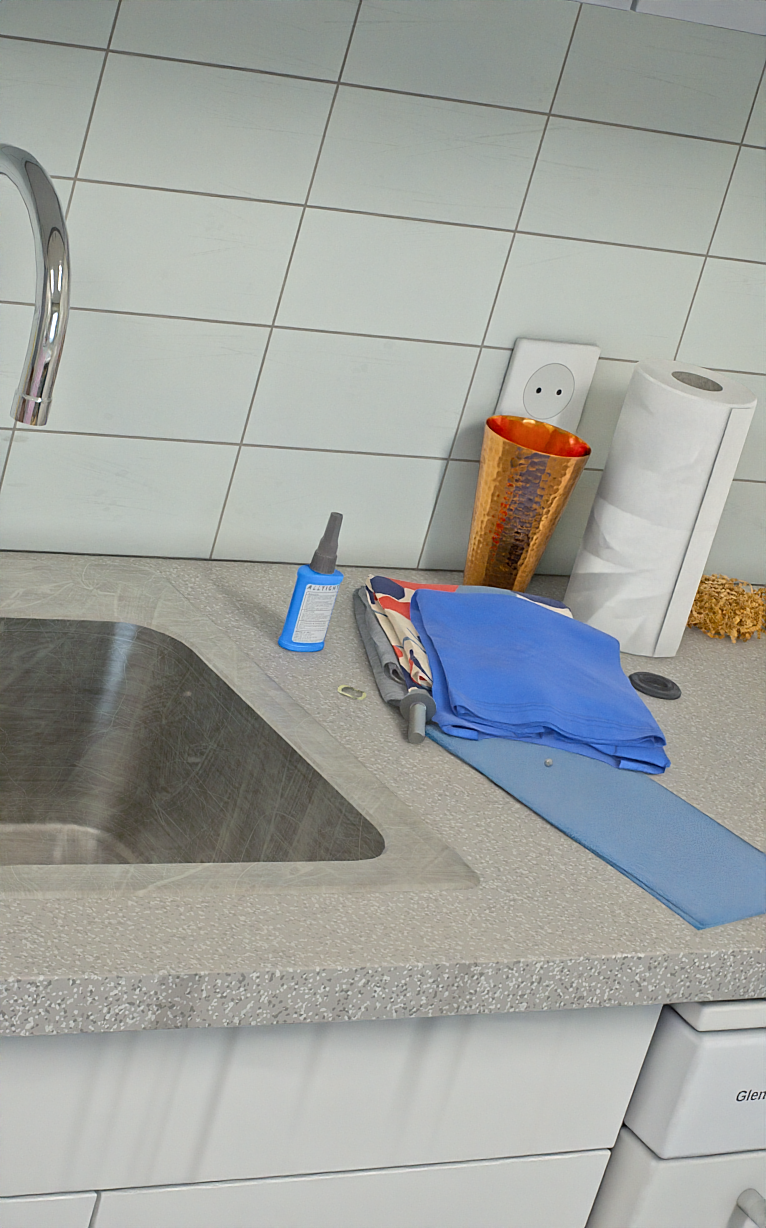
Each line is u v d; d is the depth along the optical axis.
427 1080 2.021
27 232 2.270
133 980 1.803
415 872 2.032
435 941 1.949
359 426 2.501
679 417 2.469
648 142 2.523
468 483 2.584
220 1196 1.973
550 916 2.029
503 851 2.107
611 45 2.461
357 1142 2.014
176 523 2.452
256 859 2.203
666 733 2.396
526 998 1.976
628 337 2.602
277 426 2.460
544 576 2.667
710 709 2.472
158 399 2.392
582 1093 2.103
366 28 2.340
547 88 2.449
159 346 2.372
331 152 2.373
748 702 2.510
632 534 2.507
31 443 2.351
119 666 2.323
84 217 2.289
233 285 2.381
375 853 2.085
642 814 2.225
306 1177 2.007
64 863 2.299
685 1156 2.127
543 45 2.428
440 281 2.479
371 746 2.216
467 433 2.560
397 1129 2.028
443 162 2.430
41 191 2.014
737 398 2.494
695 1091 2.100
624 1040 2.101
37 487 2.371
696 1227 2.173
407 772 2.190
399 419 2.518
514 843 2.124
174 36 2.260
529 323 2.543
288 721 2.212
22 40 2.198
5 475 2.352
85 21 2.217
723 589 2.657
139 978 1.805
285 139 2.347
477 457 2.576
